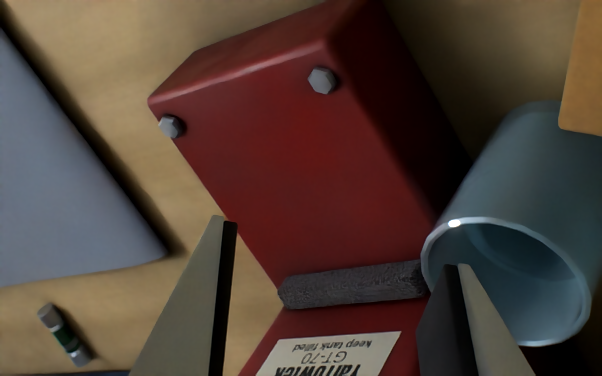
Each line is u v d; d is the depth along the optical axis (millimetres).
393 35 386
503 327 119
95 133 534
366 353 393
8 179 578
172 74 435
